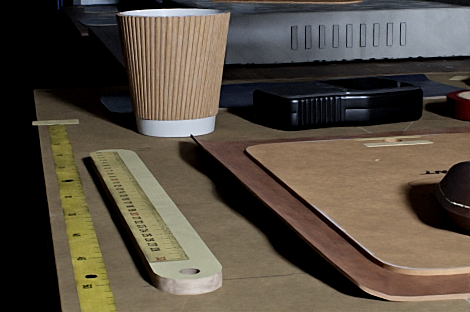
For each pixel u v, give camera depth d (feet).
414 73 4.576
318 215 2.212
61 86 10.882
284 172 2.577
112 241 2.070
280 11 4.888
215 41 3.105
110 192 2.360
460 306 1.684
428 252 1.912
